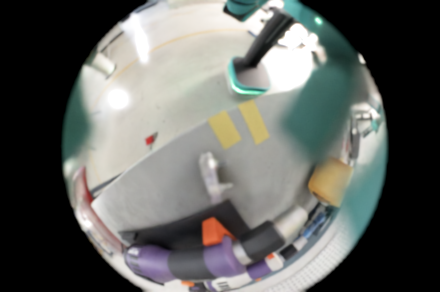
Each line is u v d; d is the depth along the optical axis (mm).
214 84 942
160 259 51
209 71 911
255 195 127
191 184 108
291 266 140
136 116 790
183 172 104
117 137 739
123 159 786
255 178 124
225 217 113
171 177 102
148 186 96
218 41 862
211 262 52
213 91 949
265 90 809
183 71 849
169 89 846
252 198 127
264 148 122
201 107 944
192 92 906
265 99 116
